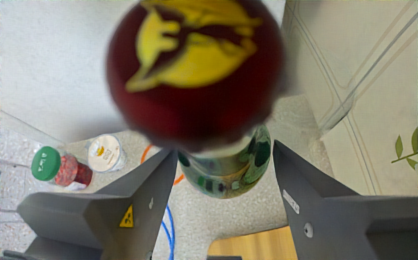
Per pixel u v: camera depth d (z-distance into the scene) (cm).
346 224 5.3
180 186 36.8
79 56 26.3
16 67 24.9
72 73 28.9
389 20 15.6
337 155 31.3
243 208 33.8
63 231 5.6
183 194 36.2
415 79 14.5
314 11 28.0
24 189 142.5
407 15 13.9
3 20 18.6
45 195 5.6
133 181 8.5
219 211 34.2
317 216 7.1
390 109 18.1
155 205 9.7
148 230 9.0
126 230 7.3
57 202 5.3
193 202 35.4
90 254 5.7
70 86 31.4
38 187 141.2
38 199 5.4
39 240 6.0
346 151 28.4
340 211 5.7
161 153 11.0
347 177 28.9
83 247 5.9
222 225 33.3
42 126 40.6
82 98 35.0
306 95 39.3
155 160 10.2
